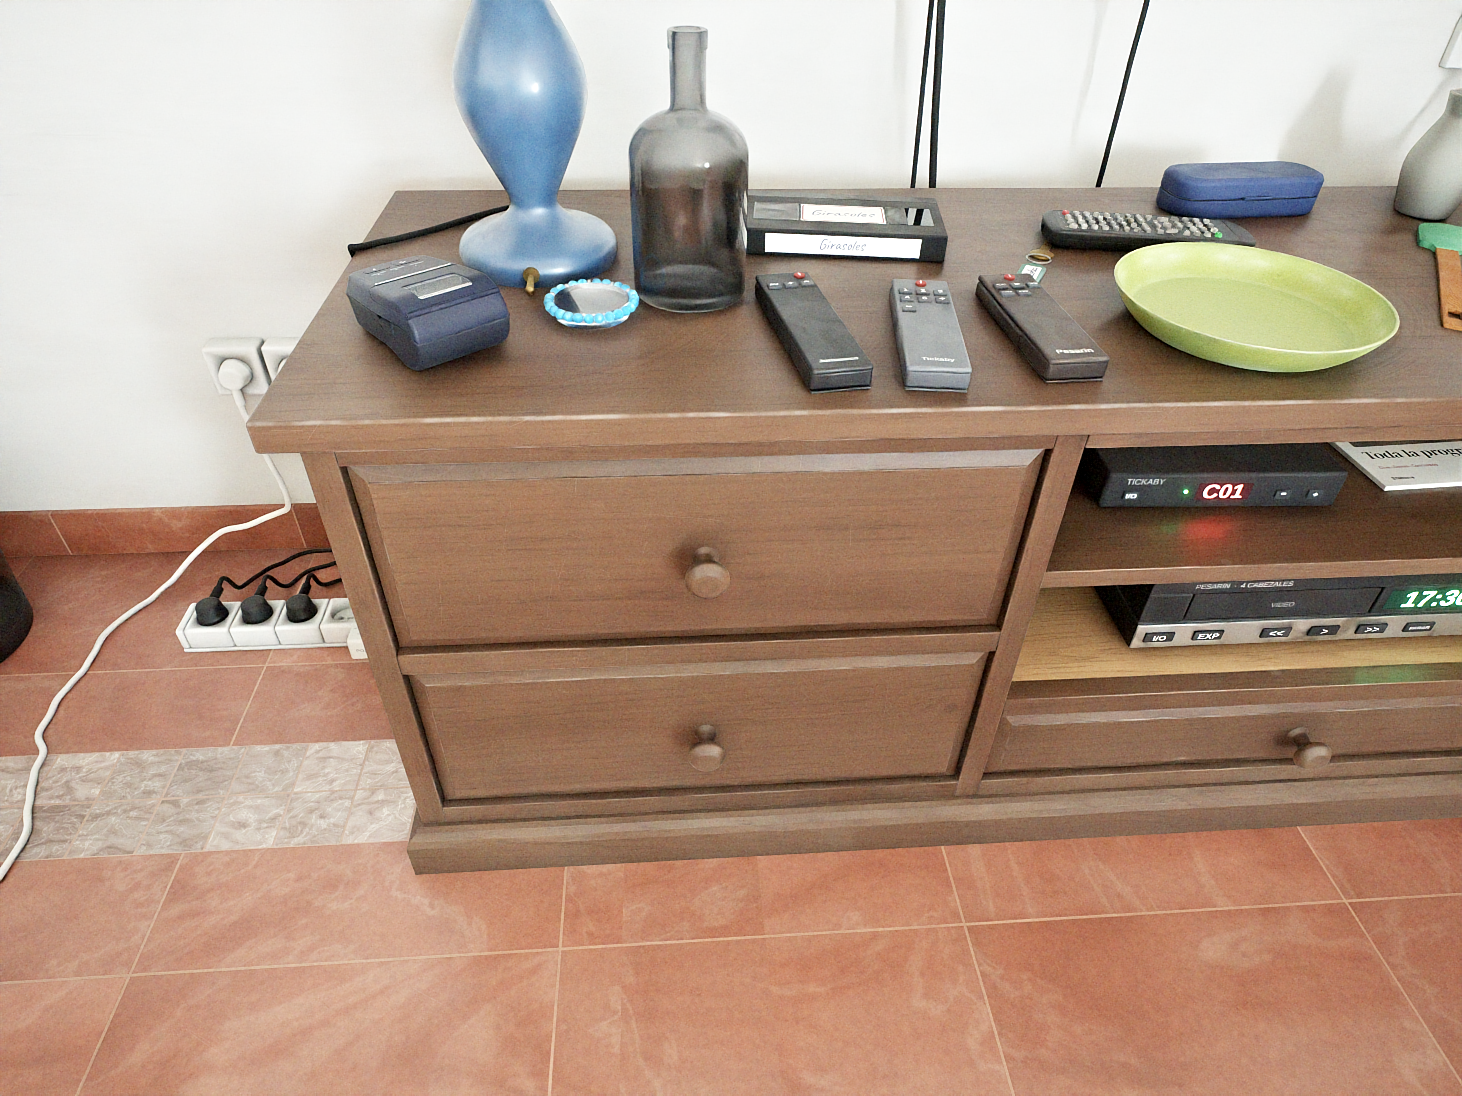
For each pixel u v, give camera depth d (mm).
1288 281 781
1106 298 779
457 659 775
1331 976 879
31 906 909
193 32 939
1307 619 900
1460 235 901
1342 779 980
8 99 965
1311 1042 831
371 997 846
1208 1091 797
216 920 901
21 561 1314
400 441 615
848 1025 835
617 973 868
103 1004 837
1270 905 935
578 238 786
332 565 1316
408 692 800
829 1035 828
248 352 1128
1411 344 721
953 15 980
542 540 703
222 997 844
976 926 911
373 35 953
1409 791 986
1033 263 828
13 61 944
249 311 1129
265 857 956
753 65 997
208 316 1129
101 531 1304
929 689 846
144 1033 818
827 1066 807
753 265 820
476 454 649
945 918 917
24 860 948
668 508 693
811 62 999
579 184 1062
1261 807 980
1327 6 1002
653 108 1017
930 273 813
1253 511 840
